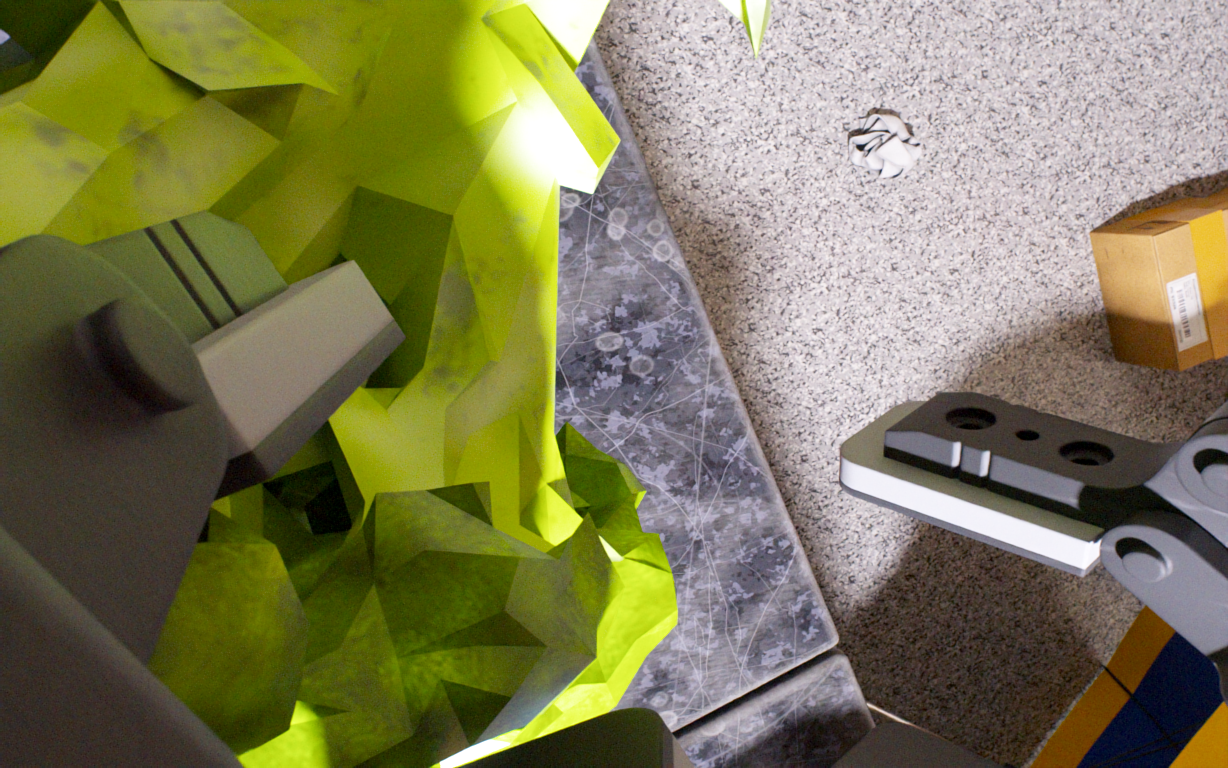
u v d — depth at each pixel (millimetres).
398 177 127
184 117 109
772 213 1422
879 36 1433
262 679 83
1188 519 167
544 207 130
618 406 364
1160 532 165
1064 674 1738
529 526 132
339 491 129
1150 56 1593
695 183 1377
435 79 125
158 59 109
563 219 347
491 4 124
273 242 124
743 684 400
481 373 122
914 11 1445
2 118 105
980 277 1554
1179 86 1621
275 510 125
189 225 78
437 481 116
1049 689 1733
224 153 113
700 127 1367
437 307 124
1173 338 1569
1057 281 1603
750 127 1391
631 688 384
